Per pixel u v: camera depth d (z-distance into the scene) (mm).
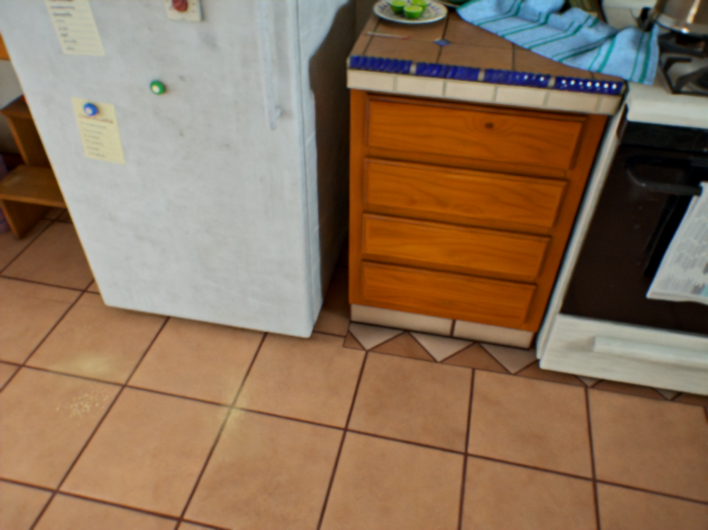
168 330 1919
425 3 1516
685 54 1331
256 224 1581
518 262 1626
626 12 1603
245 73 1299
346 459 1585
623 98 1276
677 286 1397
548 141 1378
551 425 1681
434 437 1642
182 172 1514
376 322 1946
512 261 1627
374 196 1574
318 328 1940
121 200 1618
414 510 1484
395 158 1510
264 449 1602
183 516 1462
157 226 1656
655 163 1285
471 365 1838
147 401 1710
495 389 1771
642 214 1372
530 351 1887
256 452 1595
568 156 1393
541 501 1510
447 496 1514
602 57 1313
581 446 1632
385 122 1426
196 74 1324
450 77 1295
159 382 1762
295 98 1321
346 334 1926
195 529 1436
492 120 1370
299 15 1259
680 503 1516
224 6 1211
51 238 2259
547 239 1566
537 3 1511
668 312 1545
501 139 1397
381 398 1736
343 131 1910
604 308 1578
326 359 1843
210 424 1657
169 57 1310
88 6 1268
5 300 2006
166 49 1298
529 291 1686
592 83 1248
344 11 1674
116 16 1271
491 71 1276
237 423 1662
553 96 1283
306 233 1602
